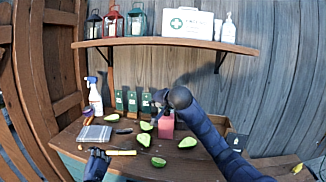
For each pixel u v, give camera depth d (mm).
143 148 586
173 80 878
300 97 776
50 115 559
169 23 595
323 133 853
